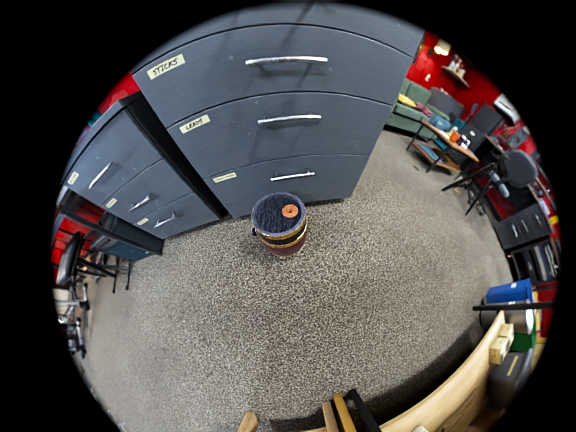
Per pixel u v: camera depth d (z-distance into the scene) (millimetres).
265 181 464
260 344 497
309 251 640
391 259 643
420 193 843
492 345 246
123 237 329
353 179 550
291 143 335
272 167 410
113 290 458
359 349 501
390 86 163
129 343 379
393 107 860
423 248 676
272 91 177
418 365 456
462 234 749
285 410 390
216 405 362
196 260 602
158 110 106
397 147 1091
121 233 316
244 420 313
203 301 539
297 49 93
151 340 426
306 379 452
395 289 593
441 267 640
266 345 498
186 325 490
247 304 551
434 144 1425
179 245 624
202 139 231
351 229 688
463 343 469
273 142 318
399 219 732
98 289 437
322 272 610
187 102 129
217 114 188
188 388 371
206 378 411
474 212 887
